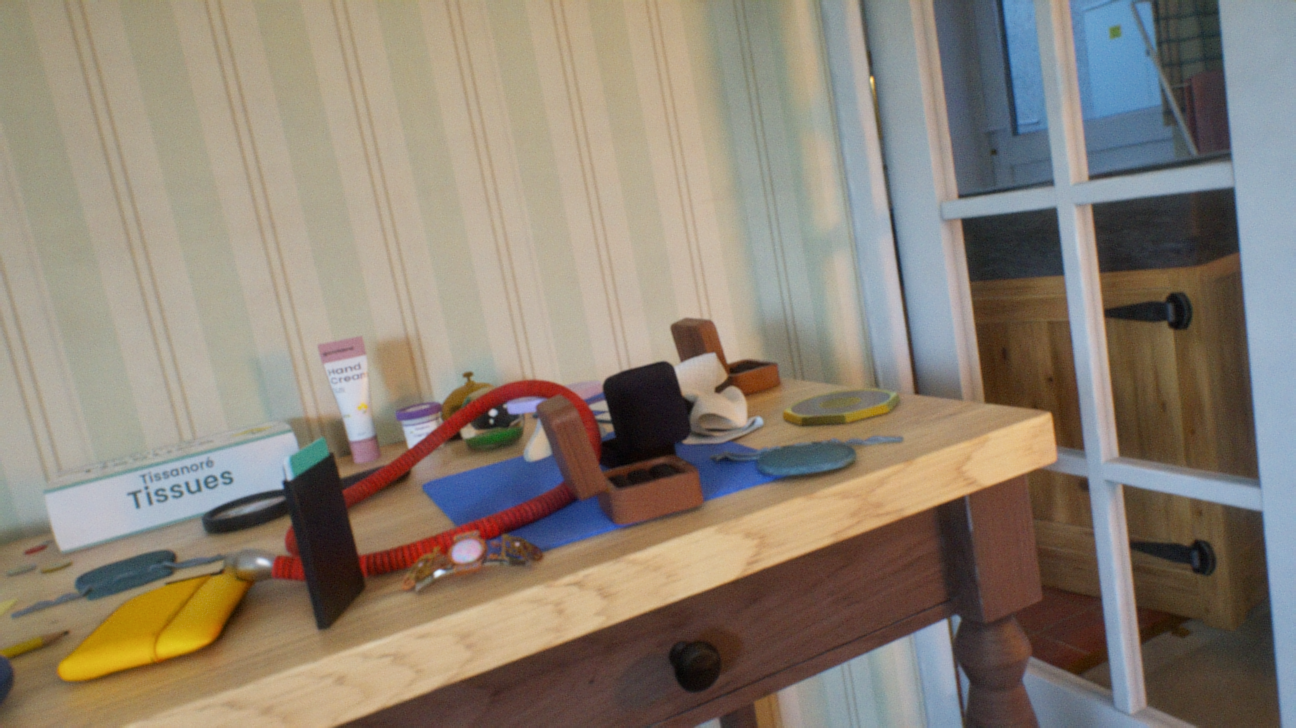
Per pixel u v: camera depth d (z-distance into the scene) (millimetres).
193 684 520
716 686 672
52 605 722
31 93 978
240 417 1080
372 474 908
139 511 905
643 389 743
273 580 681
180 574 741
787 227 1366
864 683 1476
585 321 1246
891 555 730
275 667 523
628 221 1263
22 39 972
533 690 615
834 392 917
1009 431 722
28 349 991
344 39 1101
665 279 1291
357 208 1119
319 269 1105
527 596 569
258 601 641
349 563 609
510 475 849
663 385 750
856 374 1433
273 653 544
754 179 1339
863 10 4031
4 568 868
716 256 1321
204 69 1042
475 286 1183
